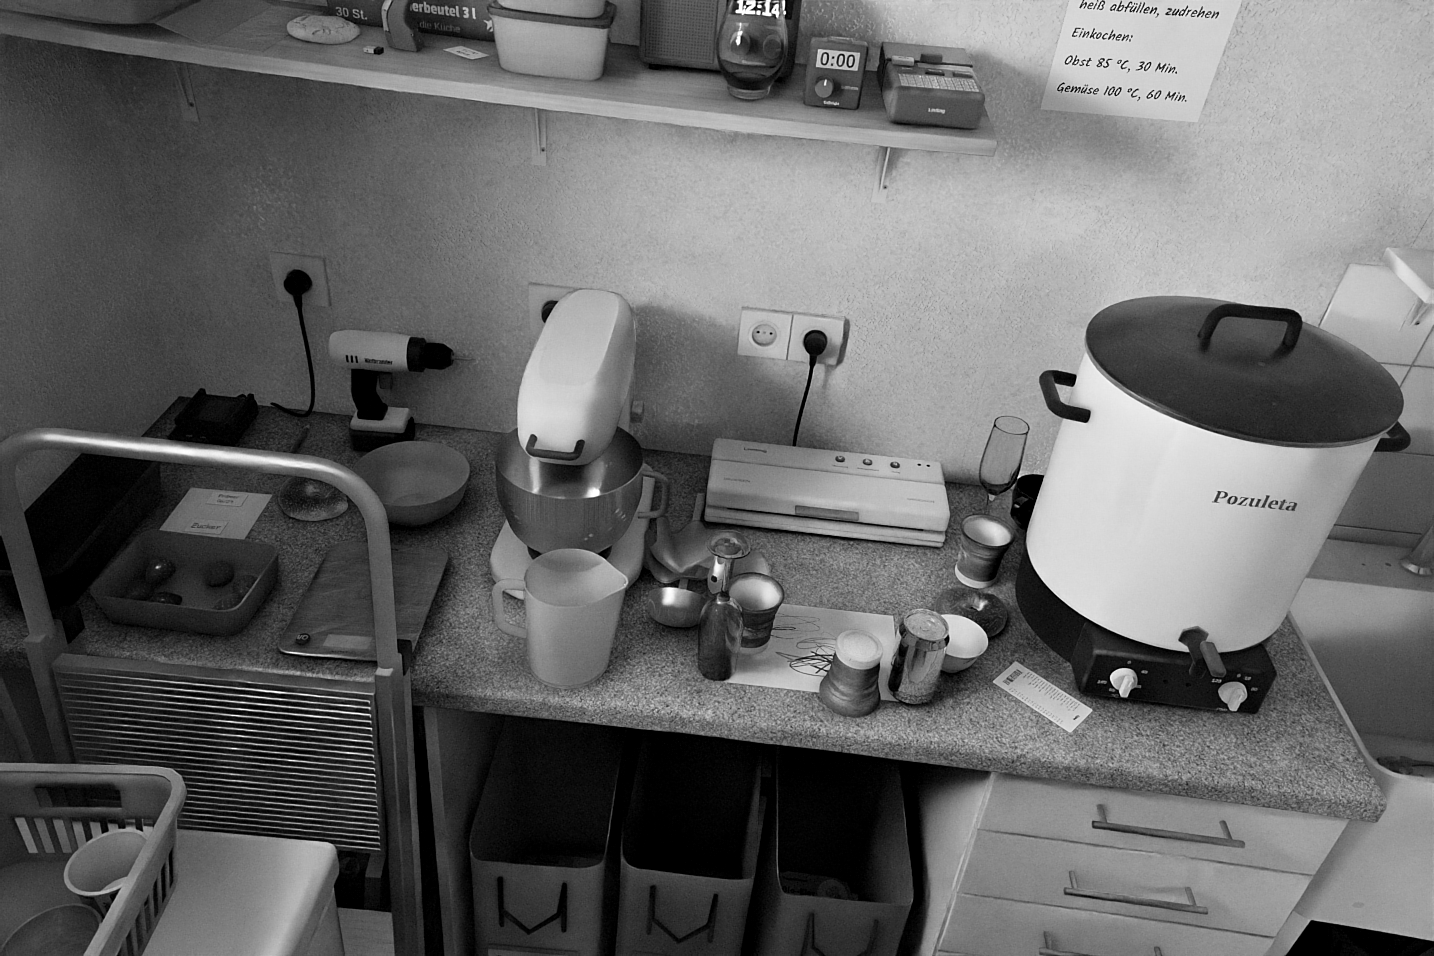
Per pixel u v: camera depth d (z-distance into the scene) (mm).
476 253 1716
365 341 1714
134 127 1646
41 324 1541
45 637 1327
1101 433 1370
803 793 2095
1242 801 1420
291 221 1710
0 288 1458
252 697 1345
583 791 2141
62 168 1556
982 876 1592
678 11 1384
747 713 1422
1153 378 1308
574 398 1372
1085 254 1646
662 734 2052
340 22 1408
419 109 1595
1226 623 1407
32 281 1515
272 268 1745
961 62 1411
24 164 1482
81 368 1637
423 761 2409
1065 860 1557
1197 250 1632
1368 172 1556
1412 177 1557
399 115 1603
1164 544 1358
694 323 1756
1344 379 1313
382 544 1233
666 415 1860
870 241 1656
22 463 1534
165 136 1650
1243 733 1474
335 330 1814
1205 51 1477
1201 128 1534
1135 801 1477
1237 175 1568
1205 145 1547
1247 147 1545
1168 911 1602
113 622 1467
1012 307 1702
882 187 1604
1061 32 1474
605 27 1320
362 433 1796
